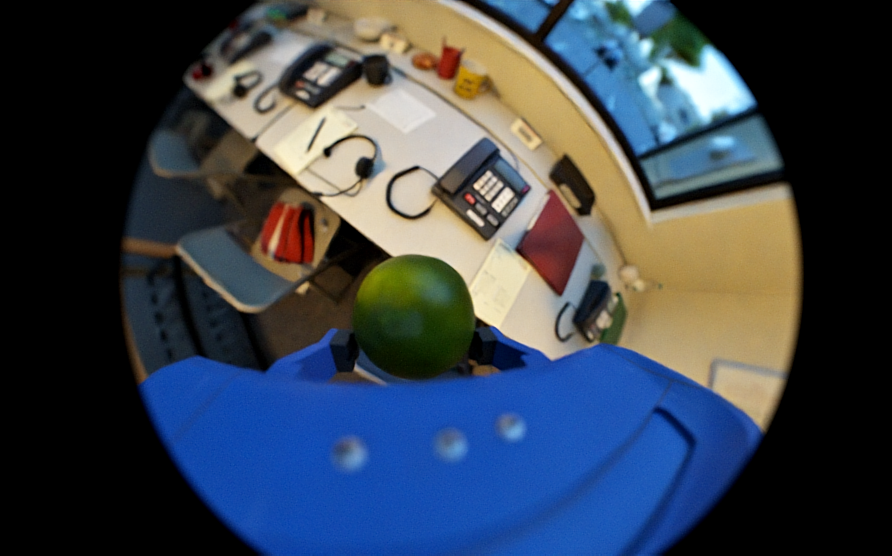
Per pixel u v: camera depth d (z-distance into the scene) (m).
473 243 0.441
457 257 0.427
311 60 0.208
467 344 0.076
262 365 0.615
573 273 0.577
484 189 0.400
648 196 0.480
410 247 0.389
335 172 0.323
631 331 0.757
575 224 0.562
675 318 0.547
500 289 0.458
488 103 0.467
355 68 0.267
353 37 0.277
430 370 0.064
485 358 0.087
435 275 0.071
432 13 0.241
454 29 0.289
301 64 0.188
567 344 0.572
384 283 0.064
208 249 0.226
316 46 0.178
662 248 0.537
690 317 0.471
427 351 0.060
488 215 0.412
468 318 0.075
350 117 0.323
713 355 0.296
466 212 0.401
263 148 0.240
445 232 0.417
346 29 0.258
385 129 0.359
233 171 0.369
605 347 0.061
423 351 0.060
